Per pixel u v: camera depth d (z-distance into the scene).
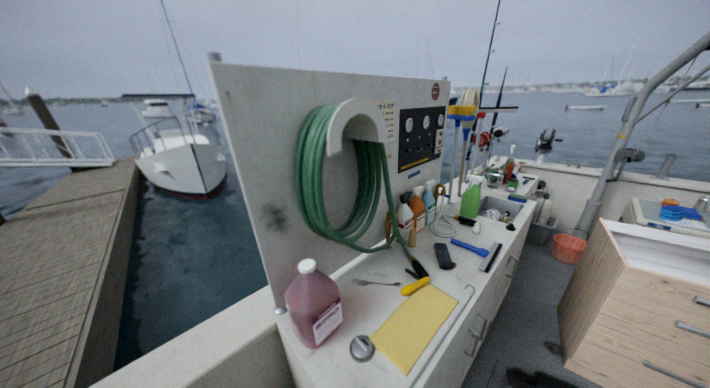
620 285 0.993
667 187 1.934
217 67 0.456
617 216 2.215
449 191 1.458
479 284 0.845
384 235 1.087
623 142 1.900
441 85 1.089
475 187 1.247
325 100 0.655
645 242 1.208
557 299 1.735
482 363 1.337
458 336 0.721
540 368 1.300
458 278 0.877
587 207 2.196
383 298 0.802
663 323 0.949
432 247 1.069
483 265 0.917
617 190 2.161
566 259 2.078
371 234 1.006
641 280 0.945
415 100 0.970
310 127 0.570
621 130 1.895
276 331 0.864
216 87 0.464
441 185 1.265
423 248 1.065
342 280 0.892
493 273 0.907
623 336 1.052
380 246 1.002
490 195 1.612
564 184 2.444
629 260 0.987
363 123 0.629
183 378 0.656
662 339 0.970
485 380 1.256
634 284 0.963
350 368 0.594
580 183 2.344
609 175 2.021
